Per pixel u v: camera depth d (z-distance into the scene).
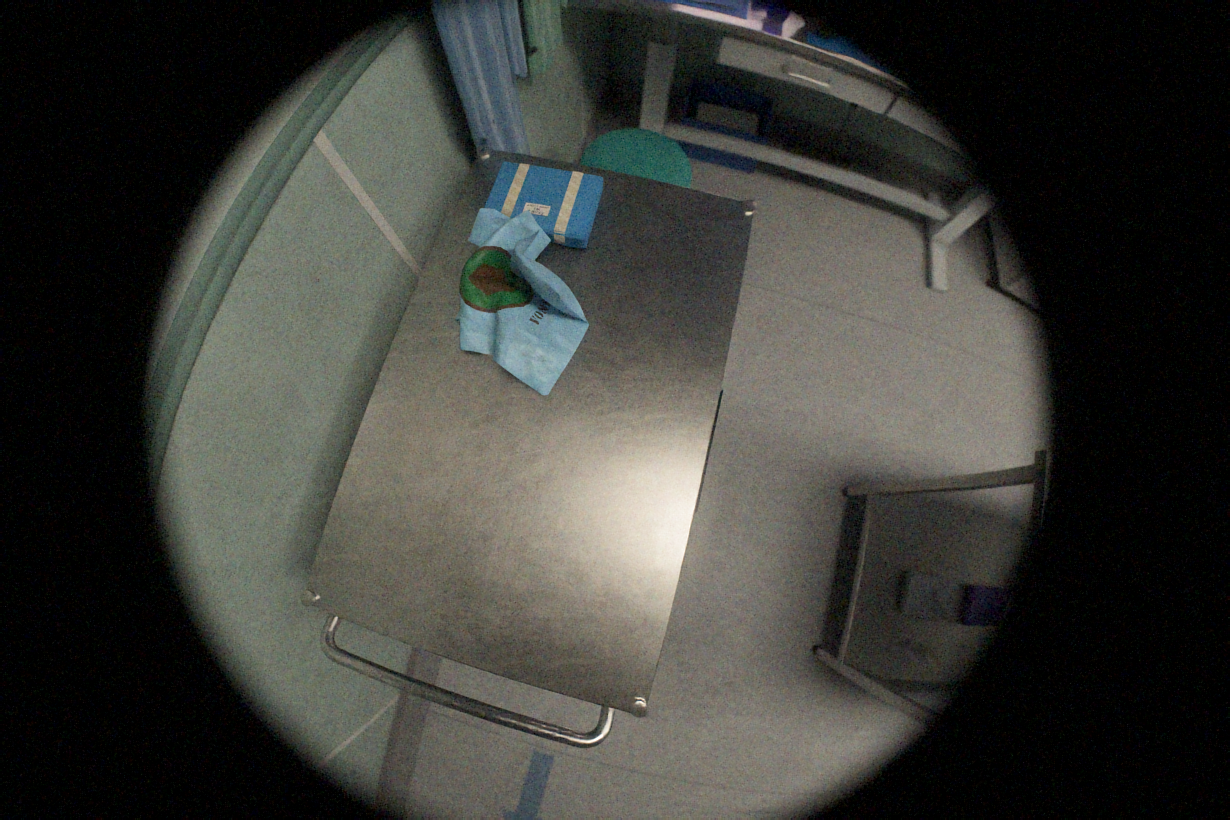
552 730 0.519
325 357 0.624
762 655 1.382
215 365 0.428
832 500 1.502
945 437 1.552
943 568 1.250
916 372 1.615
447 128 0.756
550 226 0.648
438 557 0.571
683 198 0.702
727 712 1.339
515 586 0.562
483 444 0.606
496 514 0.584
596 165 1.099
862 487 1.381
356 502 0.587
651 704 1.348
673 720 1.335
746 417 1.573
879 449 1.543
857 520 1.484
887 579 1.247
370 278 0.680
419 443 0.607
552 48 0.935
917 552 1.265
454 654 0.541
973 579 1.238
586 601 0.558
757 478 1.522
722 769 1.291
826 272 1.715
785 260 1.727
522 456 0.602
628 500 0.588
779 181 1.824
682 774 1.290
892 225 1.779
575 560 0.570
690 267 0.671
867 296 1.691
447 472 0.597
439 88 0.682
